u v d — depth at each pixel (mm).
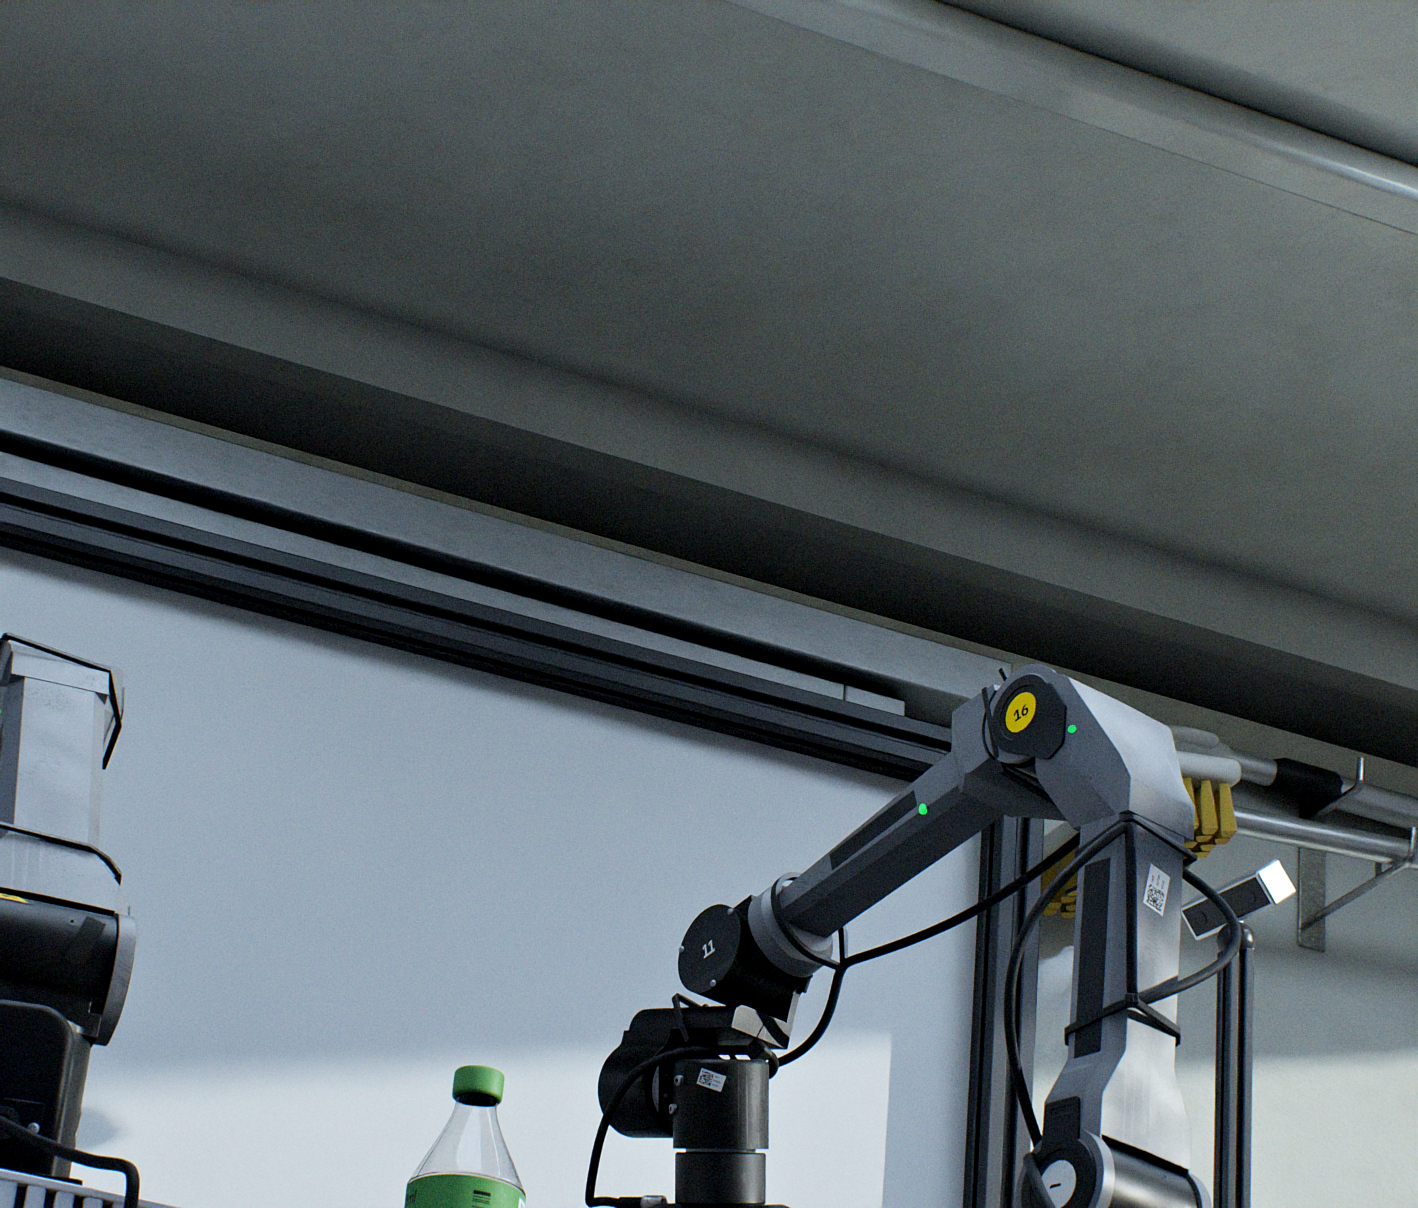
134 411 3248
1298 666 3632
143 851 2937
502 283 3278
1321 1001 3509
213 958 2924
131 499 3162
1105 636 3609
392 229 3218
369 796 3033
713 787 3162
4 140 3147
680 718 3166
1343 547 3564
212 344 3271
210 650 3031
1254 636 3599
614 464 3397
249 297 3294
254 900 2957
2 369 3213
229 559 3035
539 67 2996
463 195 3164
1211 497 3502
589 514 3481
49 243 3234
